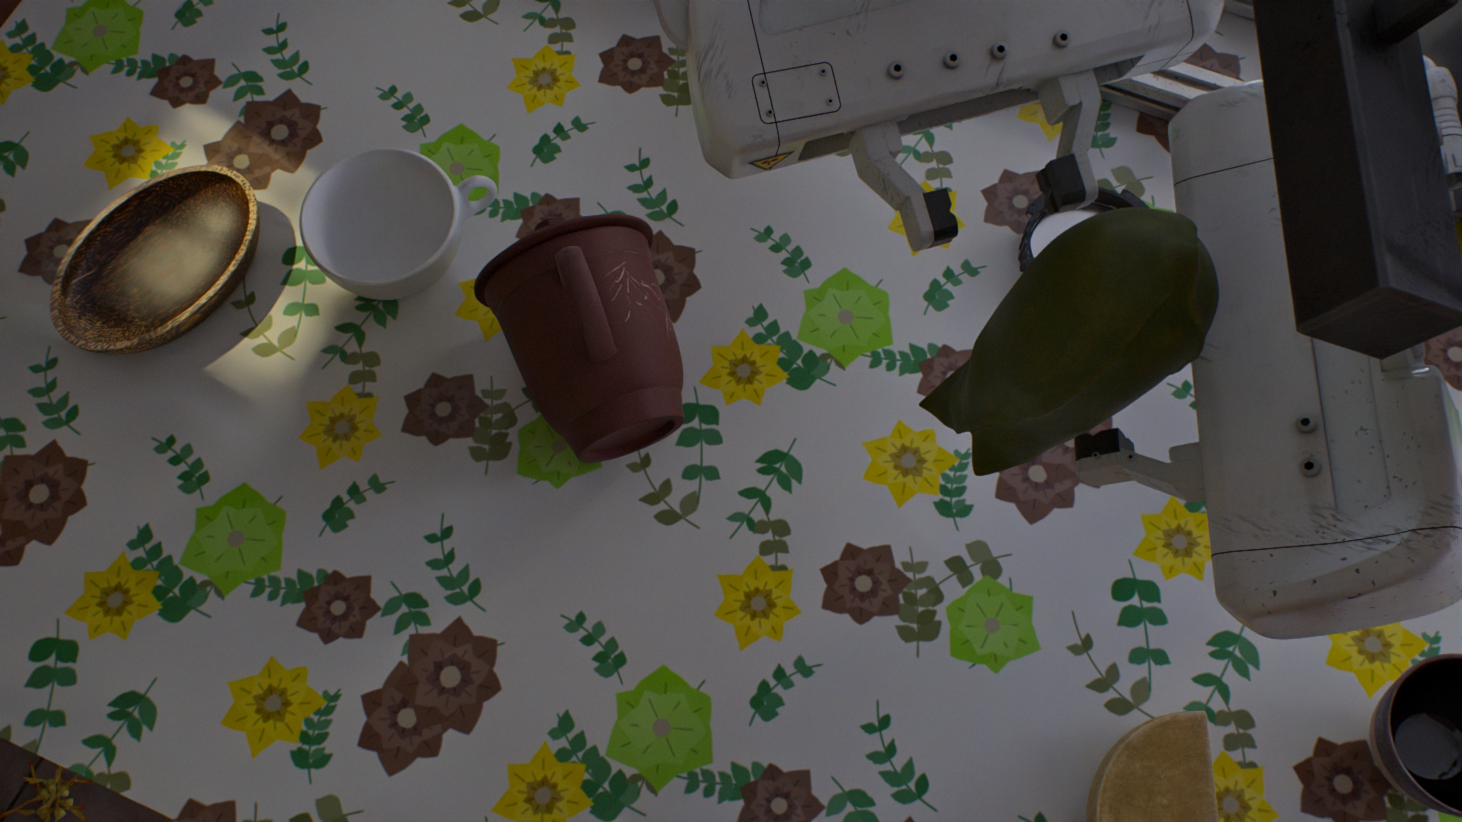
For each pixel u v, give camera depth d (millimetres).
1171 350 402
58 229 921
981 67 470
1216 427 434
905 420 857
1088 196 479
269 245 913
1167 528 827
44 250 915
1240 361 437
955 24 471
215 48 975
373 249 902
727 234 910
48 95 962
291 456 855
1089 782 771
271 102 957
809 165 930
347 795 776
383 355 881
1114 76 506
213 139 946
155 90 962
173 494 847
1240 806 765
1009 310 437
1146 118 939
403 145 941
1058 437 474
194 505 844
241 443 859
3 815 1534
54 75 968
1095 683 792
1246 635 801
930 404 524
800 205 918
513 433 858
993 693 791
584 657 803
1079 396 427
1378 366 411
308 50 973
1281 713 784
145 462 855
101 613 819
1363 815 762
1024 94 502
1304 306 313
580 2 985
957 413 499
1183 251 392
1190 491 450
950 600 812
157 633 814
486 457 853
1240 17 969
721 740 783
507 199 924
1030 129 937
